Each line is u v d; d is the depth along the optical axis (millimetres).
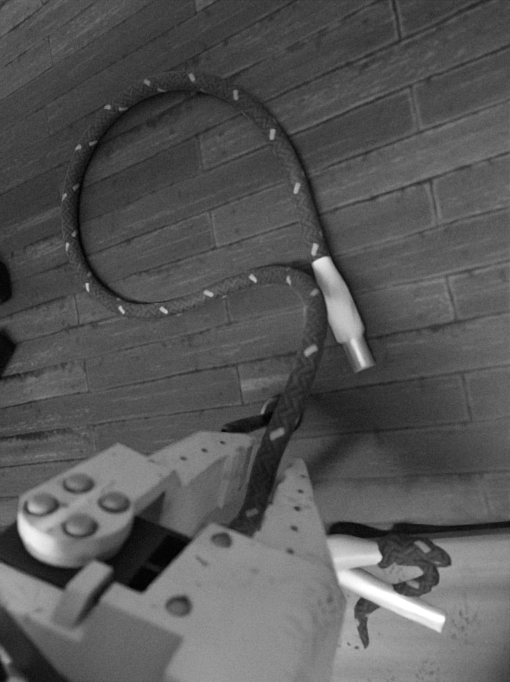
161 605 93
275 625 94
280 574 106
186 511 144
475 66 189
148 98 263
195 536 258
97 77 279
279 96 227
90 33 281
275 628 93
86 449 293
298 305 226
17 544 104
